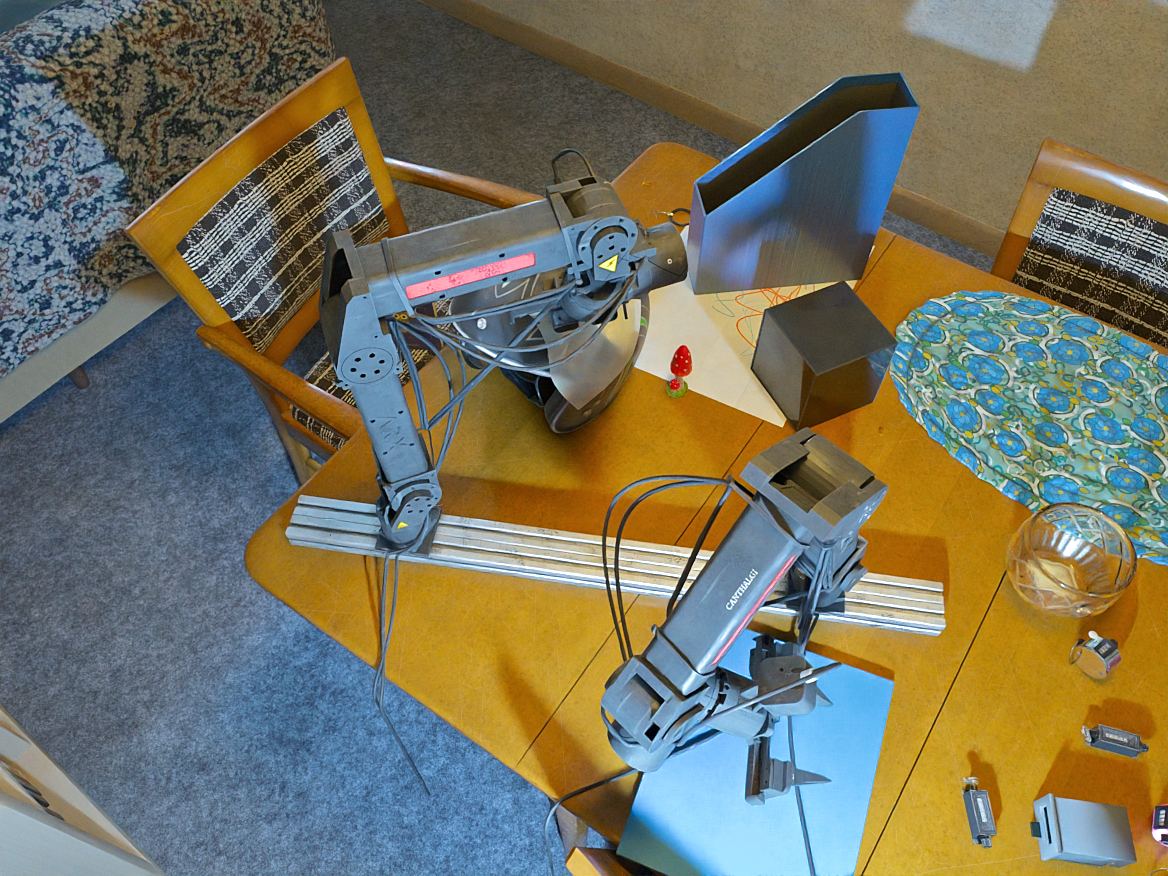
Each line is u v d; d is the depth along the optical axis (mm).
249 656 1887
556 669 1099
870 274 1477
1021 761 1037
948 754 1041
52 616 1937
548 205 846
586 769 1032
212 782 1743
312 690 1846
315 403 1408
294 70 2225
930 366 1360
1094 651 1066
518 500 1234
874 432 1298
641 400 1331
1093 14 2000
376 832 1692
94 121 1867
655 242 909
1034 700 1077
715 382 1350
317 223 1652
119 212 2016
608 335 1145
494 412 1319
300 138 1585
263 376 1442
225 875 1650
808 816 995
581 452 1279
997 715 1067
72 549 2028
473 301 1138
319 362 1753
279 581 1166
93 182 1942
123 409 2250
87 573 1995
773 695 826
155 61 1916
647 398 1333
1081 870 972
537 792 1733
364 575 1171
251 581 1984
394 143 2839
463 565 1166
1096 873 970
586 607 1145
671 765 1026
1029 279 1609
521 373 1316
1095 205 1500
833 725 1051
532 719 1064
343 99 1631
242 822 1702
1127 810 1007
